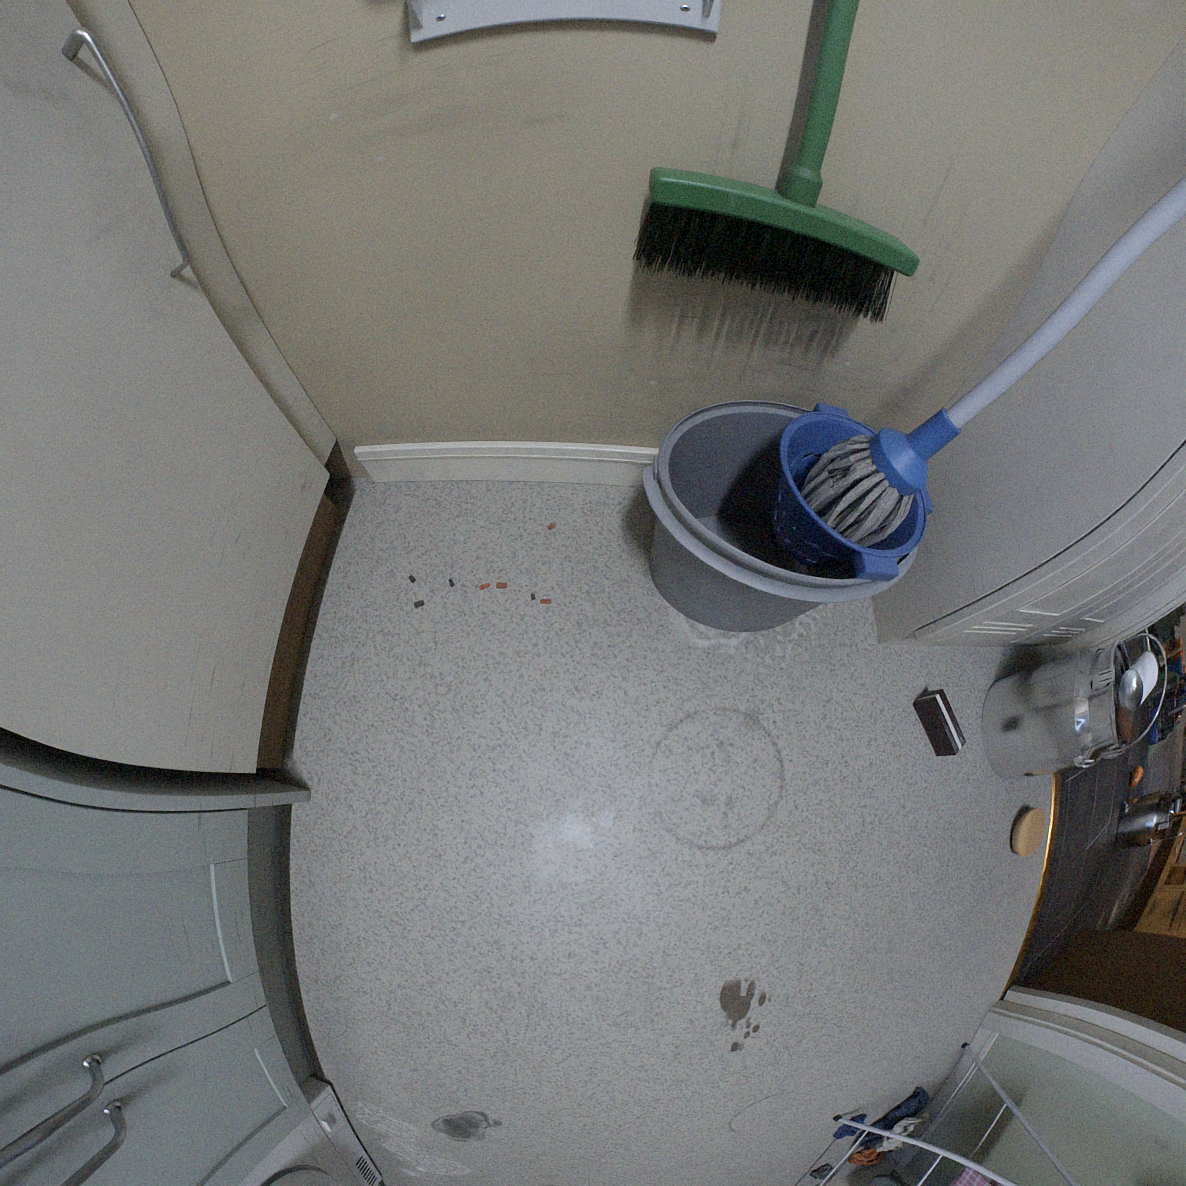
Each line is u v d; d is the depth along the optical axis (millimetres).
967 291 257
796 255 275
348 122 144
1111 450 148
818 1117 263
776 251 276
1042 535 291
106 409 164
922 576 532
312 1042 352
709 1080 369
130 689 239
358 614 645
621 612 655
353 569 674
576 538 699
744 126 177
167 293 179
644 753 581
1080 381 167
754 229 252
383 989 430
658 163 237
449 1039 403
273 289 329
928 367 393
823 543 424
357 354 462
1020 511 326
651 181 230
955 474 445
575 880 515
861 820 538
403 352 468
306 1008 388
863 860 513
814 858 520
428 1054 384
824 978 440
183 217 131
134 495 233
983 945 400
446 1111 320
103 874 125
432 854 521
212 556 363
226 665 393
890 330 362
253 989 270
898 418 497
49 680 125
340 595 656
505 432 631
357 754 566
